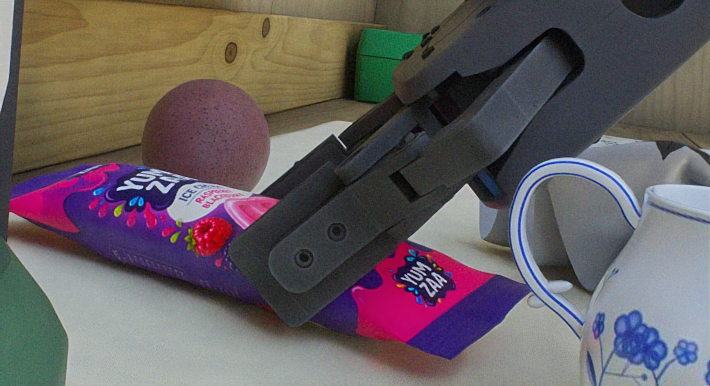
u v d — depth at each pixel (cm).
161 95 67.2
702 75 135.9
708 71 135.7
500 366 30.7
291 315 29.7
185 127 43.8
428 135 28.8
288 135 79.2
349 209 28.5
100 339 28.7
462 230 50.7
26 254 36.3
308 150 72.3
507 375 29.9
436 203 26.9
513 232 25.4
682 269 22.0
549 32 27.9
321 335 31.5
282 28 92.5
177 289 34.4
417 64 29.6
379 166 27.4
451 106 29.6
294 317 29.7
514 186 28.1
